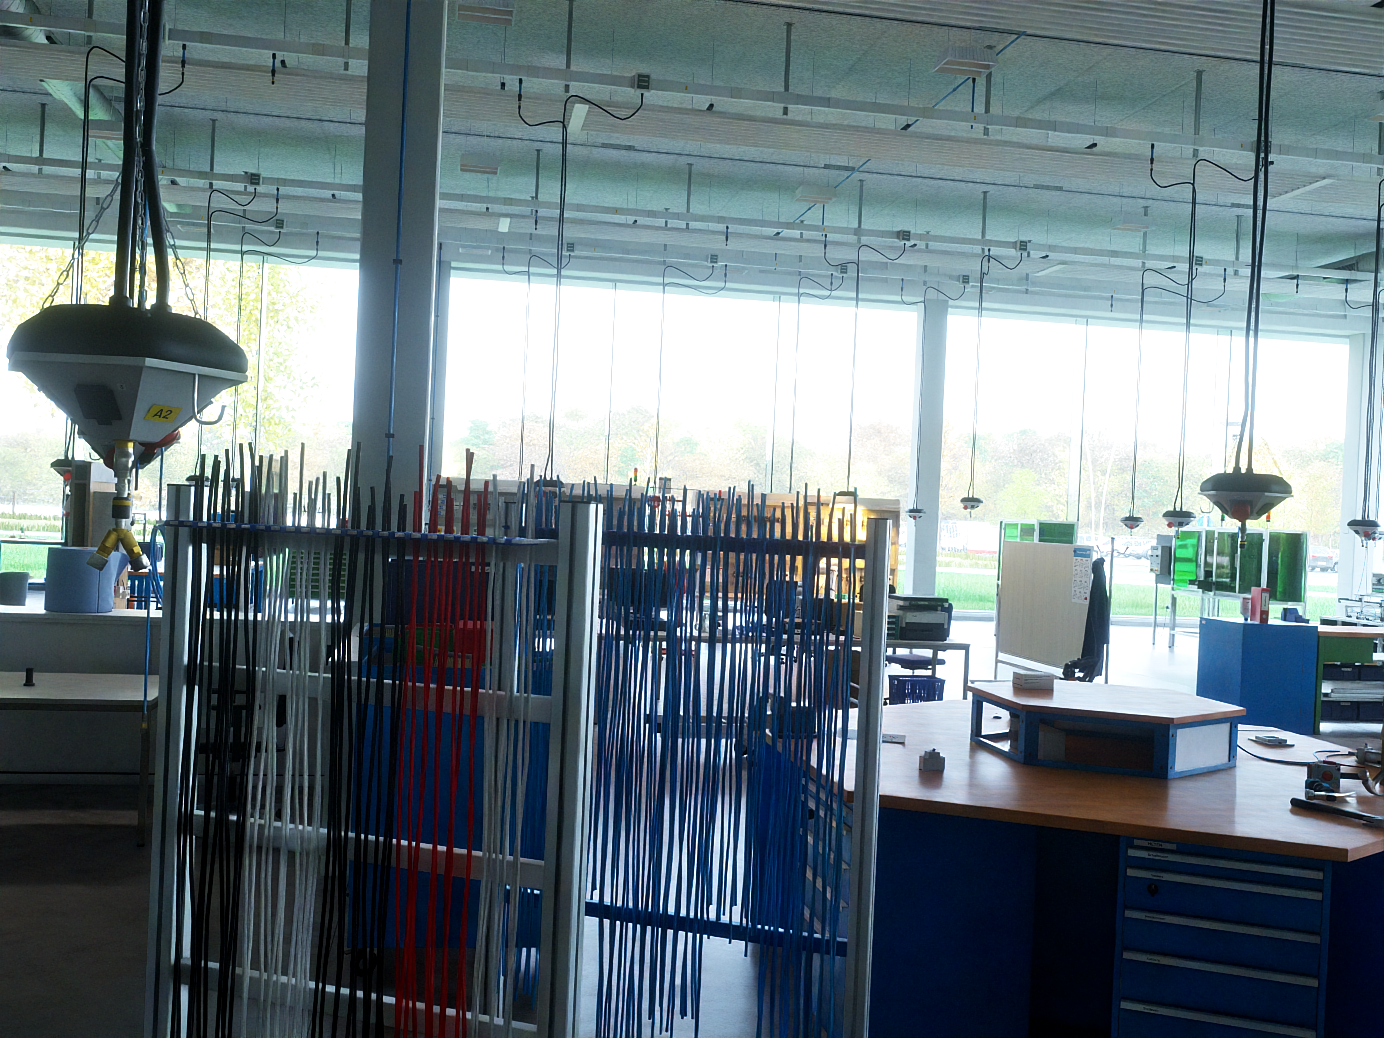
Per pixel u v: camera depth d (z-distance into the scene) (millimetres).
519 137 16878
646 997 4699
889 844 4264
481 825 4772
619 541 2545
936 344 23902
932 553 23943
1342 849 3713
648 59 14256
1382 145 14217
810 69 14341
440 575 5634
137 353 1779
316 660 7904
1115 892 4563
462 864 1600
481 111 13755
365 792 4712
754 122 13707
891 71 14288
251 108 16720
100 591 7793
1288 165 17171
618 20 13165
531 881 1568
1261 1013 3816
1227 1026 3847
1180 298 22705
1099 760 4968
